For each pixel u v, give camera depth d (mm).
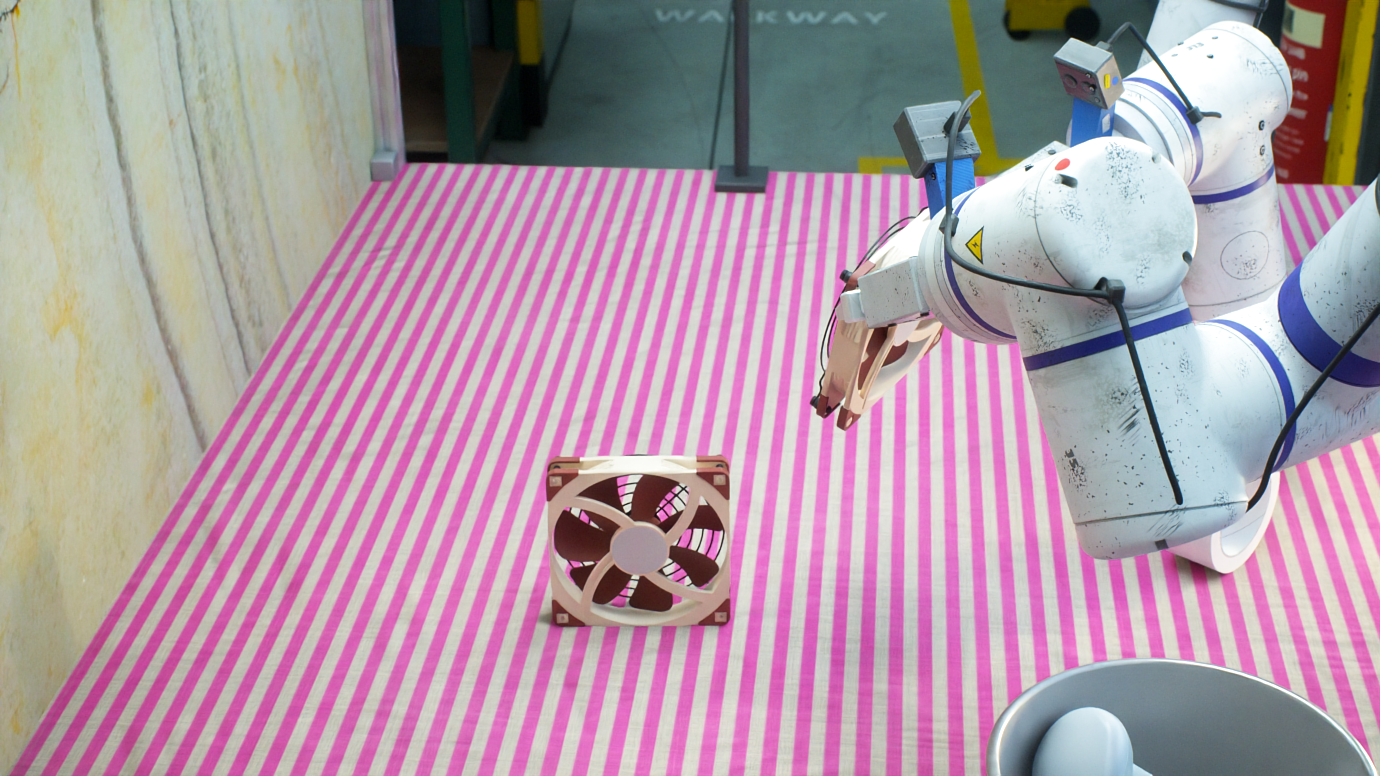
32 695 1544
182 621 1672
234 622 1670
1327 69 3041
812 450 1905
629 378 2036
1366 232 1157
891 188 2456
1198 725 1442
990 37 5333
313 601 1695
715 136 4733
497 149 4680
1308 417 1232
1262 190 1697
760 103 4922
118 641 1648
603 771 1495
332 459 1902
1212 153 1647
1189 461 1183
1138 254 1177
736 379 2031
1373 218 1152
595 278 2243
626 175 2503
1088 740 1374
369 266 2278
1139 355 1181
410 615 1675
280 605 1691
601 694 1578
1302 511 1799
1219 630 1642
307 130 2219
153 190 1762
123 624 1669
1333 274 1185
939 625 1653
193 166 1861
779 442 1919
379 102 2483
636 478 1864
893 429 1938
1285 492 1828
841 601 1685
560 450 1911
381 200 2444
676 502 1826
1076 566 1727
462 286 2229
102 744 1531
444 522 1801
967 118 1336
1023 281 1174
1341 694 1565
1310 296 1204
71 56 1577
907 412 1967
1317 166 3109
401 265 2280
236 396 2006
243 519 1810
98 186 1640
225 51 1939
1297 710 1389
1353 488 1832
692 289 2215
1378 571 1714
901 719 1545
